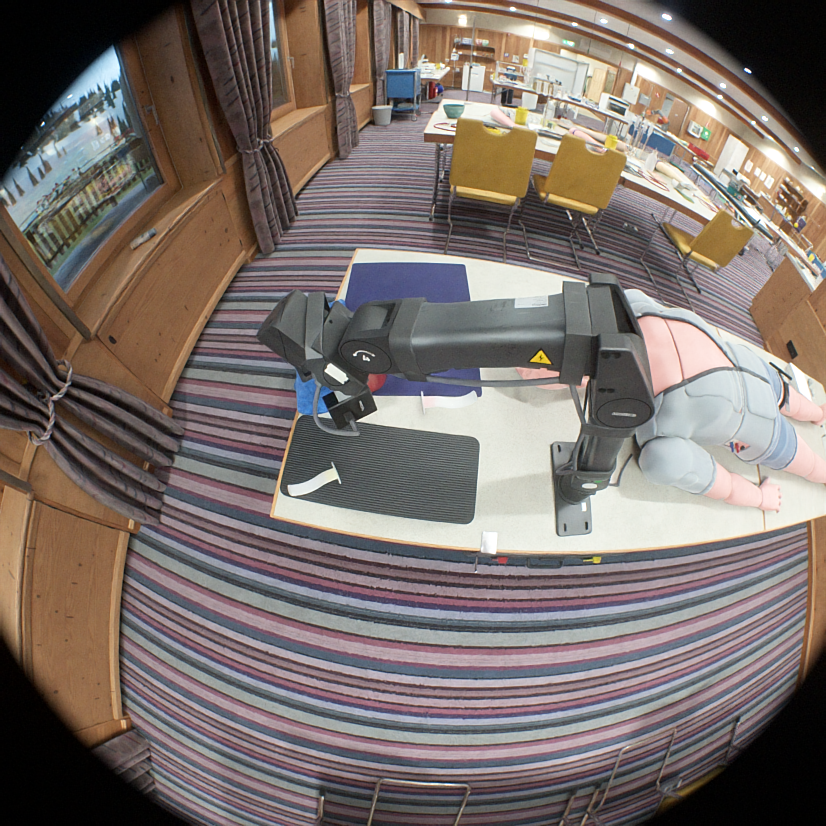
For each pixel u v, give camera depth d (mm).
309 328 330
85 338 770
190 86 735
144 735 583
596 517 560
